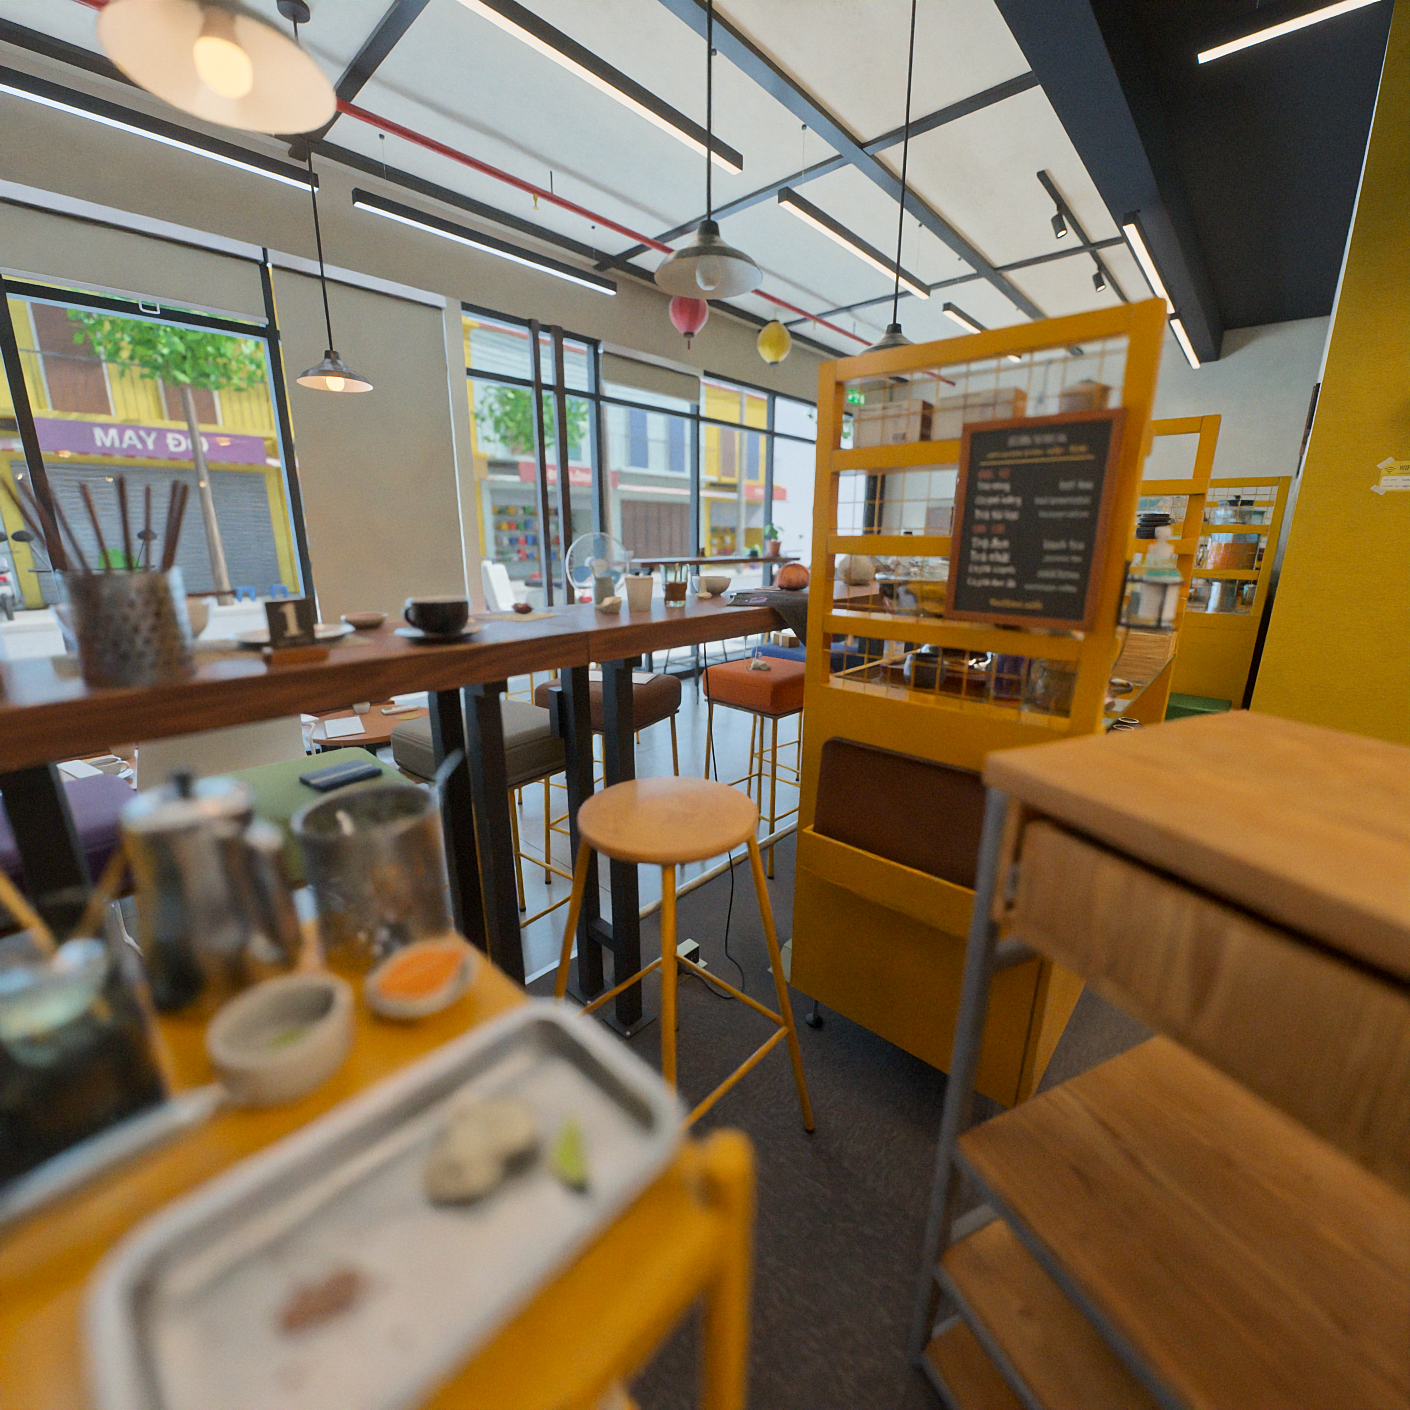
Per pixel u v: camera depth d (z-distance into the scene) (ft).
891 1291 3.325
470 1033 1.498
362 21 6.893
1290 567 7.764
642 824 3.418
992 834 2.259
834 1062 4.844
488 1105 1.210
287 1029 1.392
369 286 10.282
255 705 2.563
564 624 4.001
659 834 3.302
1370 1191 2.304
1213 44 5.118
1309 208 10.576
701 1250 1.041
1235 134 8.693
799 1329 3.159
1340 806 1.811
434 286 11.216
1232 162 9.362
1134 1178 2.384
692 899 7.052
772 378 18.559
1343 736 2.475
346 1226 1.059
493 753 3.768
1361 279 6.859
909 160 9.591
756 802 9.652
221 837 1.465
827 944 4.791
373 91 8.044
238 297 9.124
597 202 10.912
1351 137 8.617
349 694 2.830
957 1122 2.571
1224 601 9.643
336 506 10.621
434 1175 1.101
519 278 12.352
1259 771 2.093
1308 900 1.405
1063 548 3.174
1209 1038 1.621
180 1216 0.978
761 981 5.744
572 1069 1.386
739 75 7.810
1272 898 1.471
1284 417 16.574
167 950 1.444
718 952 6.147
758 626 5.008
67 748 2.155
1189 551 5.483
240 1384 0.845
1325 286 13.824
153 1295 0.925
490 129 8.876
